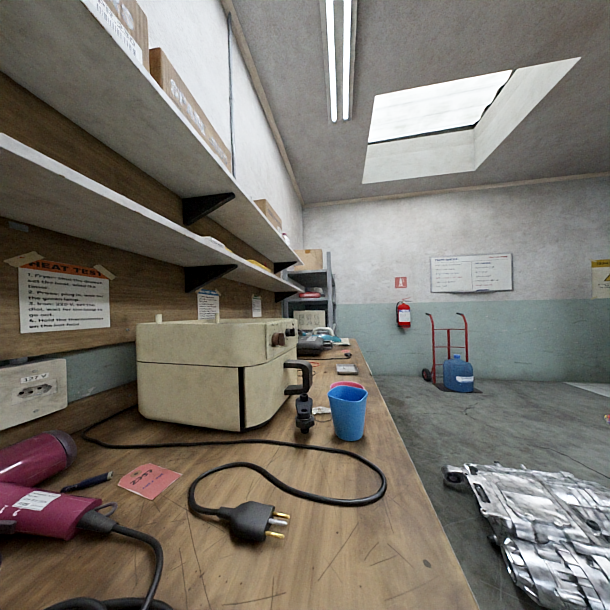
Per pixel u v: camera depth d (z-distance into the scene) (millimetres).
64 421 368
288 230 2078
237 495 246
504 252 2464
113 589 164
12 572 176
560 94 1431
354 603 153
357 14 1027
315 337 1144
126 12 310
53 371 338
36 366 320
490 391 2129
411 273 2645
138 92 341
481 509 715
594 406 1773
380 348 2718
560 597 529
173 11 669
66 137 382
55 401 340
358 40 1126
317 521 214
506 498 733
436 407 1803
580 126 1688
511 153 1970
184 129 412
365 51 1175
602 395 1989
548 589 549
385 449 322
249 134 1222
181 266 648
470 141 2207
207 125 515
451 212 2560
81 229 357
